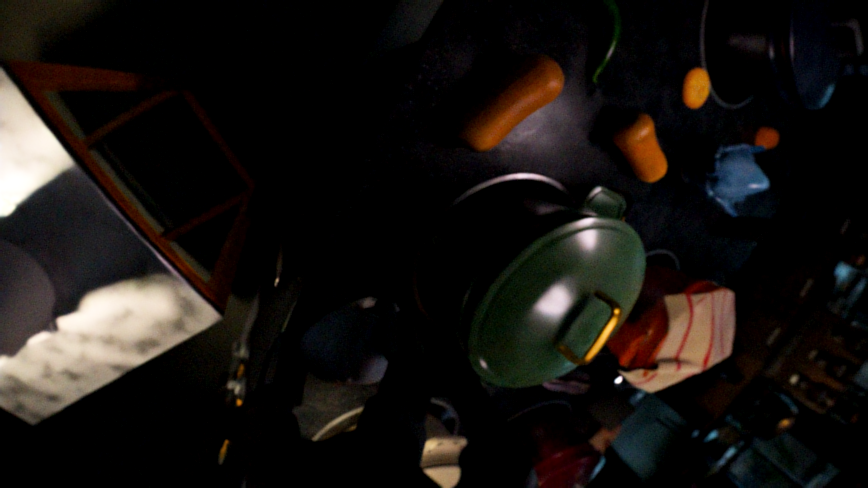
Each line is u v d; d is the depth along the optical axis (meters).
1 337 0.243
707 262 0.727
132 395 1.209
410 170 0.367
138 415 1.253
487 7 0.323
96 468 1.259
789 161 0.732
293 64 1.006
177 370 1.253
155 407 1.273
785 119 0.647
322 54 1.027
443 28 0.317
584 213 0.341
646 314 0.532
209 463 0.109
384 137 0.342
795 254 1.810
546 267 0.311
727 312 0.530
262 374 0.151
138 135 0.904
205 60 0.901
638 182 0.515
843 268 1.713
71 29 0.709
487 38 0.337
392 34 0.757
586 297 0.335
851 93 1.691
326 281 0.382
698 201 0.609
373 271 0.400
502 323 0.319
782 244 1.892
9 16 0.618
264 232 1.188
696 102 0.488
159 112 0.905
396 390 0.123
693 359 0.494
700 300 0.487
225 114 0.988
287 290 0.548
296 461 0.105
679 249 0.647
